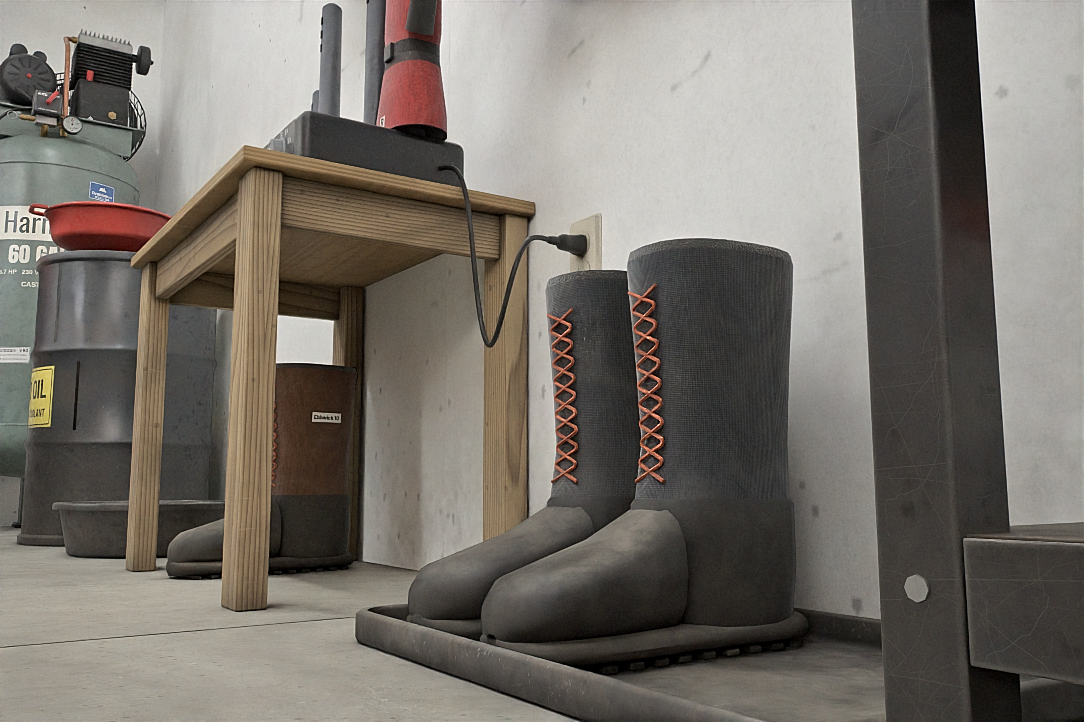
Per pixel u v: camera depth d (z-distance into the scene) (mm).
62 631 951
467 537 1478
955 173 357
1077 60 737
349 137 1276
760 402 818
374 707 625
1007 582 317
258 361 1136
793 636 812
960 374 344
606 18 1267
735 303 810
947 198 352
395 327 1758
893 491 355
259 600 1106
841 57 931
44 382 2333
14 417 2865
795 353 952
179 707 626
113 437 2292
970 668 328
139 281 2363
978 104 371
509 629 694
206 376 2512
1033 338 750
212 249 1348
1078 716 575
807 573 920
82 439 2278
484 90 1537
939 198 349
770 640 800
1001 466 352
